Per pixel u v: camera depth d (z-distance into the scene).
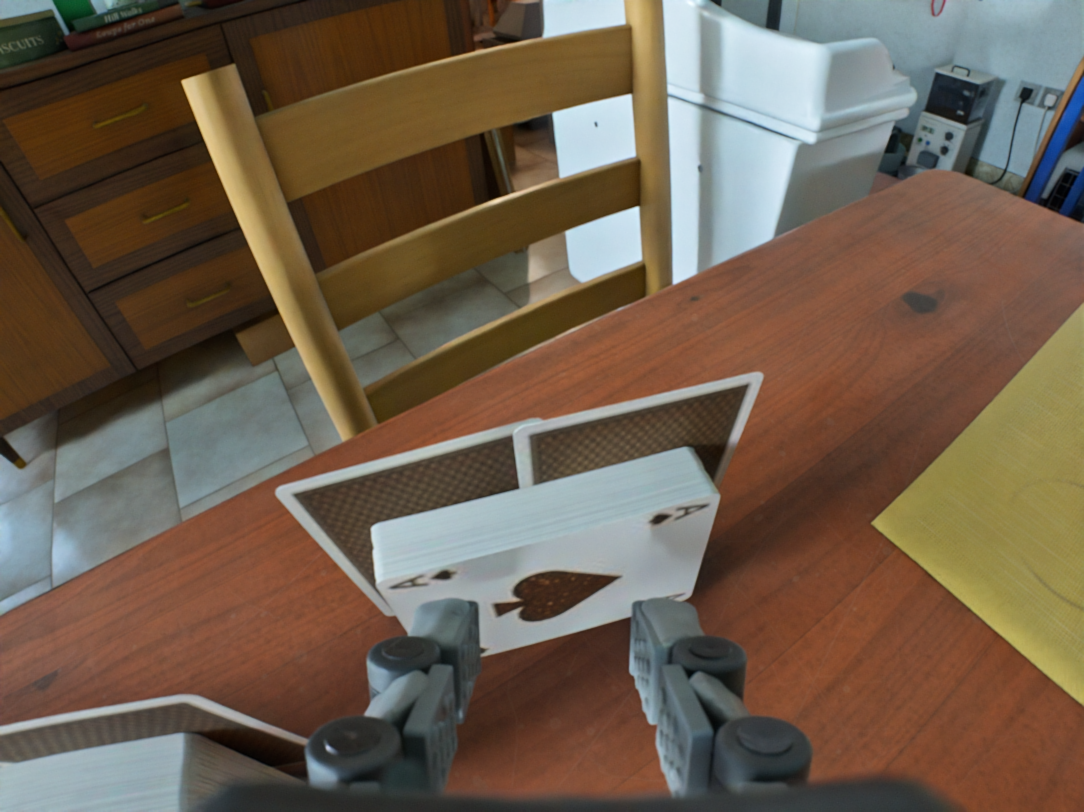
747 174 0.501
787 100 0.427
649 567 0.161
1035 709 0.144
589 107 0.658
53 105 0.888
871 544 0.192
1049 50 1.609
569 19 0.611
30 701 0.169
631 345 0.281
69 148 0.945
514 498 0.145
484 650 0.174
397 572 0.132
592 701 0.165
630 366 0.270
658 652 0.098
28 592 1.024
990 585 0.172
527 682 0.171
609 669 0.171
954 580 0.176
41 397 1.174
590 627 0.182
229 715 0.102
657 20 0.415
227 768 0.113
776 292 0.303
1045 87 1.668
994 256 0.318
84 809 0.094
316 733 0.070
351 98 0.346
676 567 0.165
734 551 0.197
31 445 1.353
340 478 0.124
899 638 0.167
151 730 0.100
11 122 0.863
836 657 0.166
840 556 0.191
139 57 0.928
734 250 0.562
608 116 0.635
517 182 2.185
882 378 0.251
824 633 0.172
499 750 0.156
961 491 0.200
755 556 0.194
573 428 0.132
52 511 1.182
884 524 0.196
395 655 0.092
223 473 1.231
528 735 0.159
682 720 0.076
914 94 0.460
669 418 0.140
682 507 0.141
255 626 0.189
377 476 0.128
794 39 0.401
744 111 0.475
